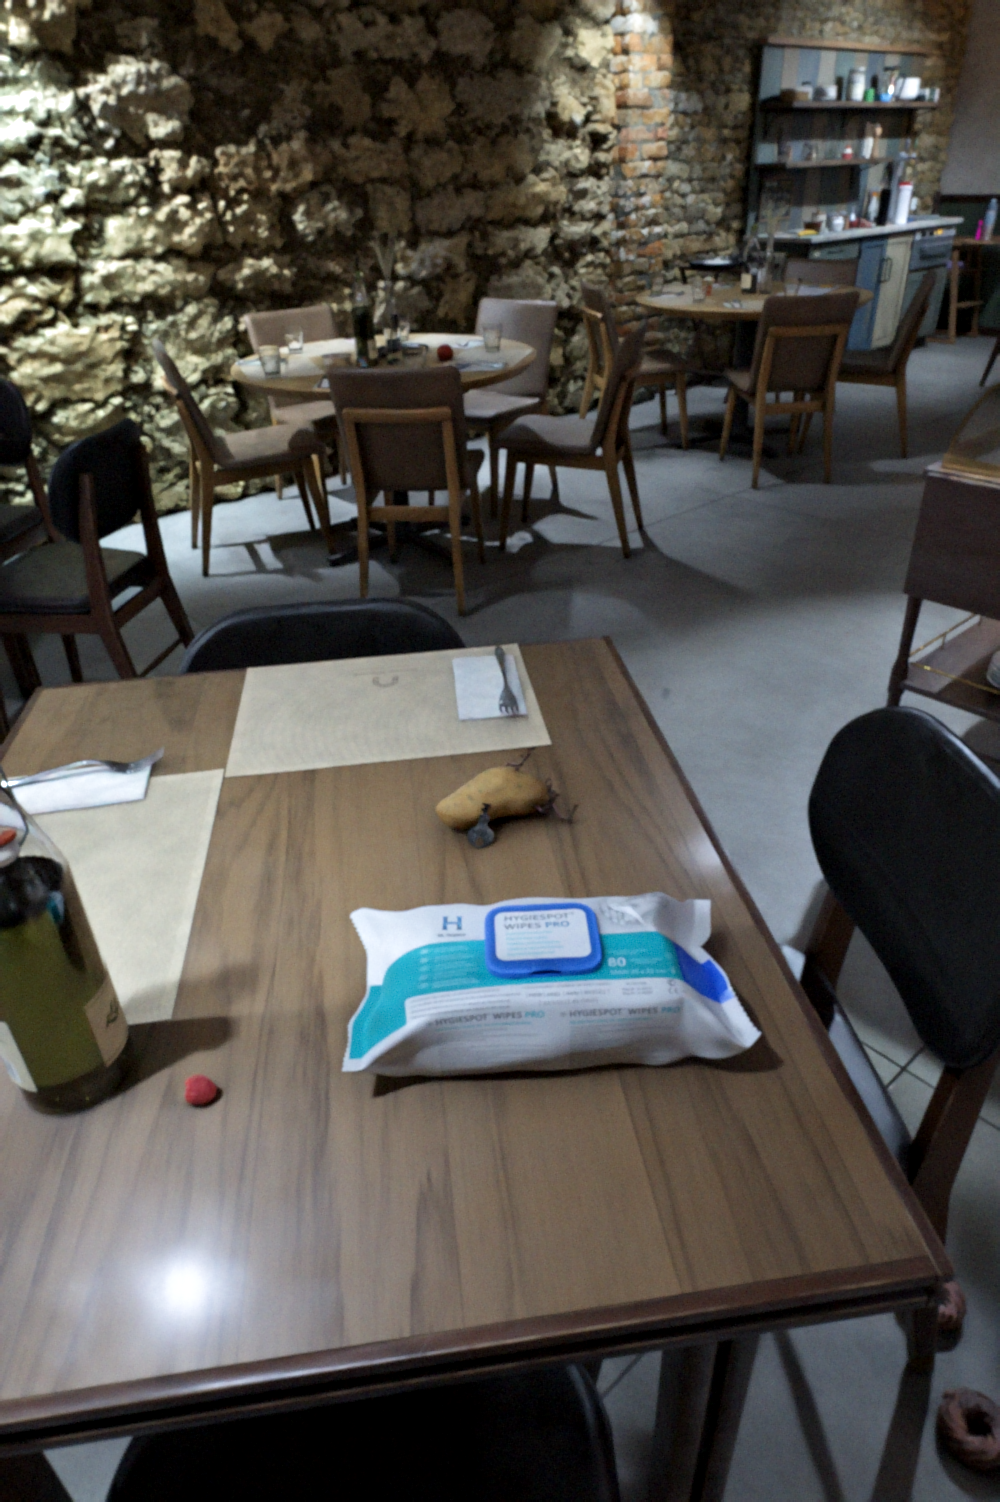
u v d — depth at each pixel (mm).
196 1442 798
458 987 673
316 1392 543
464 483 3249
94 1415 520
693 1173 623
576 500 4487
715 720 2704
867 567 3645
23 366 3841
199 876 903
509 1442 791
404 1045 660
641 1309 550
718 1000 689
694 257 6157
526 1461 779
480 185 4954
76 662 2994
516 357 3563
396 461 3197
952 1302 1296
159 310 4130
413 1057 672
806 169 6452
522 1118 663
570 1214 602
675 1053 684
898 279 6871
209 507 3682
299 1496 764
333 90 4252
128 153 3837
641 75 5184
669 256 5968
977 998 868
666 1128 652
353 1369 530
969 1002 880
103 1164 644
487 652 1293
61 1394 523
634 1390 1244
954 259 7360
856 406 5908
